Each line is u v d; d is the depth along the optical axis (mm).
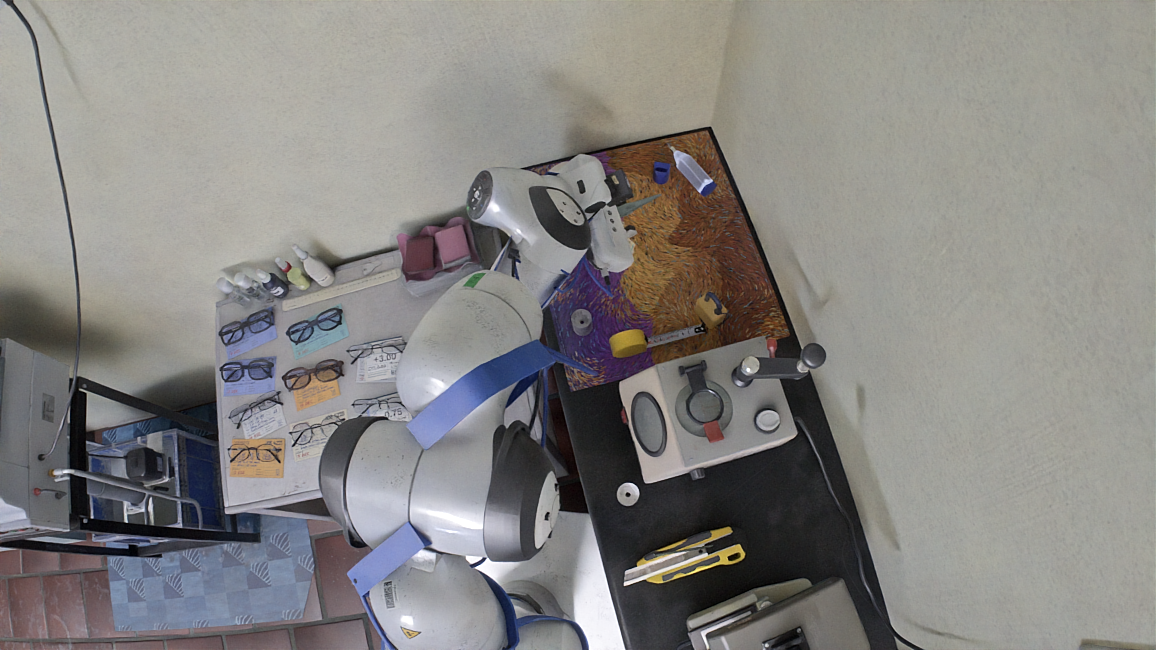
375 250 1308
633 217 1121
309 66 791
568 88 996
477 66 894
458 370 477
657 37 930
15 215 799
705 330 1023
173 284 1179
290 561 1655
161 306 1242
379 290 1257
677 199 1132
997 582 543
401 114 945
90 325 1208
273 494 1103
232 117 825
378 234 1253
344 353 1208
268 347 1219
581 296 1067
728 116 1077
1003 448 512
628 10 861
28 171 732
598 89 1017
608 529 923
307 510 1358
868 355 773
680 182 1146
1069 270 386
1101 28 289
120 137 766
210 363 1596
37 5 507
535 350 552
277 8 681
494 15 809
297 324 1211
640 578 872
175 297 1228
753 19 839
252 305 1258
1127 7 261
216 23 664
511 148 1110
